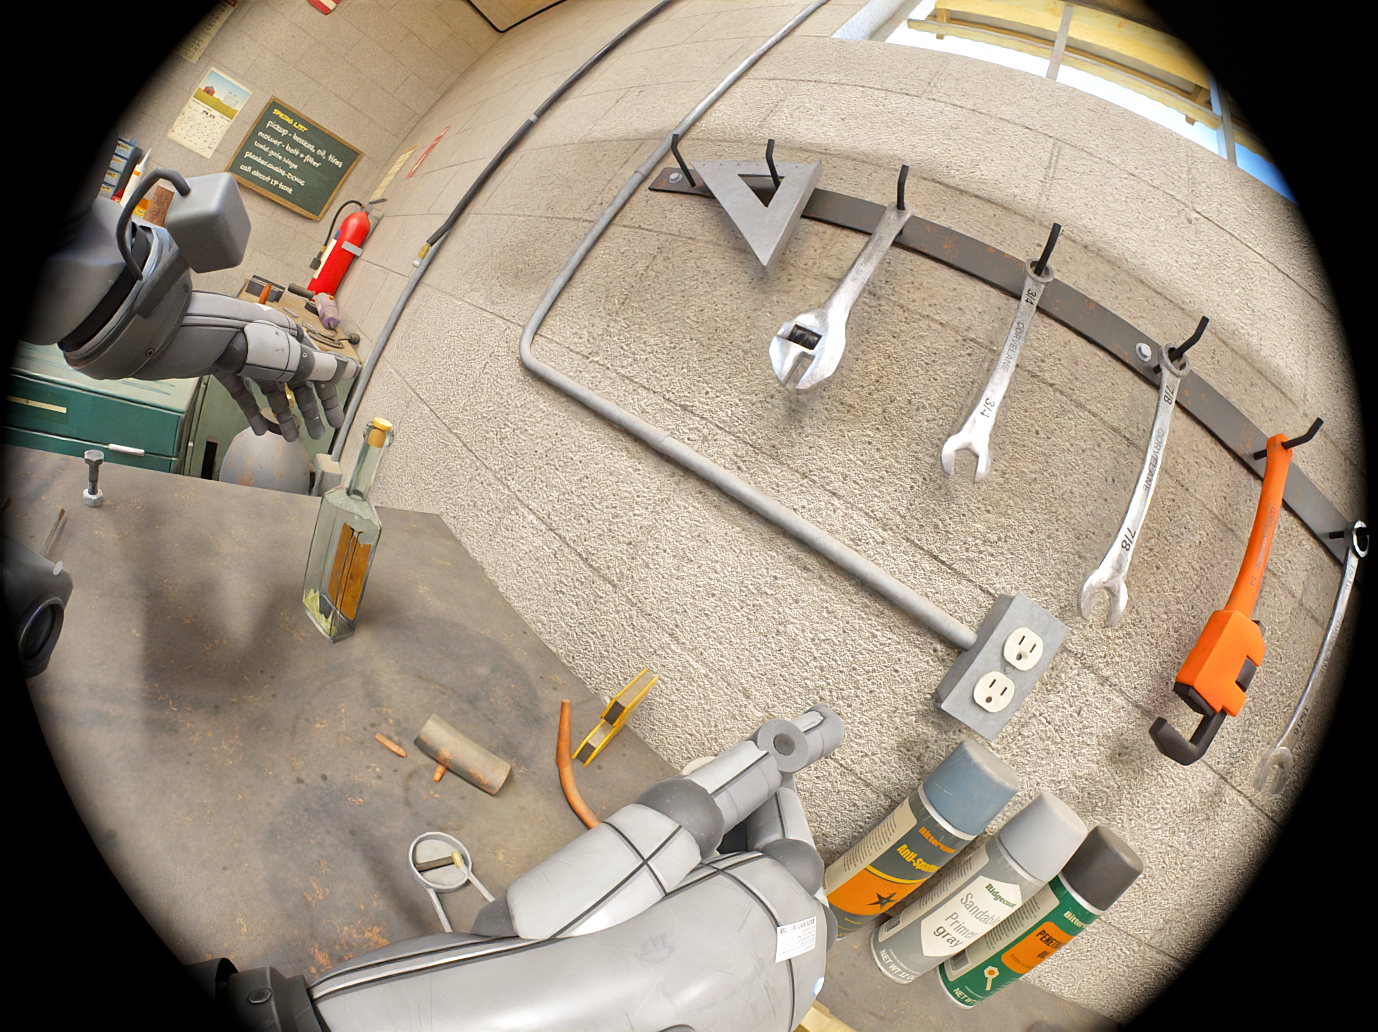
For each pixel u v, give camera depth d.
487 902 0.143
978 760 0.198
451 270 0.705
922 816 0.204
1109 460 0.240
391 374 0.747
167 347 0.071
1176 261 0.190
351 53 0.877
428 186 0.946
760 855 0.065
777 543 0.367
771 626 0.360
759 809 0.091
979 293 0.305
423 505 0.611
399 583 0.358
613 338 0.477
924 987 0.151
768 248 0.351
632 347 0.463
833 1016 0.115
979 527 0.293
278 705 0.161
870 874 0.204
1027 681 0.221
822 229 0.381
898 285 0.341
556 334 0.522
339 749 0.171
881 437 0.338
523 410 0.527
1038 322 0.277
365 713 0.209
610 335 0.480
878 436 0.340
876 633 0.320
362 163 1.411
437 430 0.619
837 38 0.397
